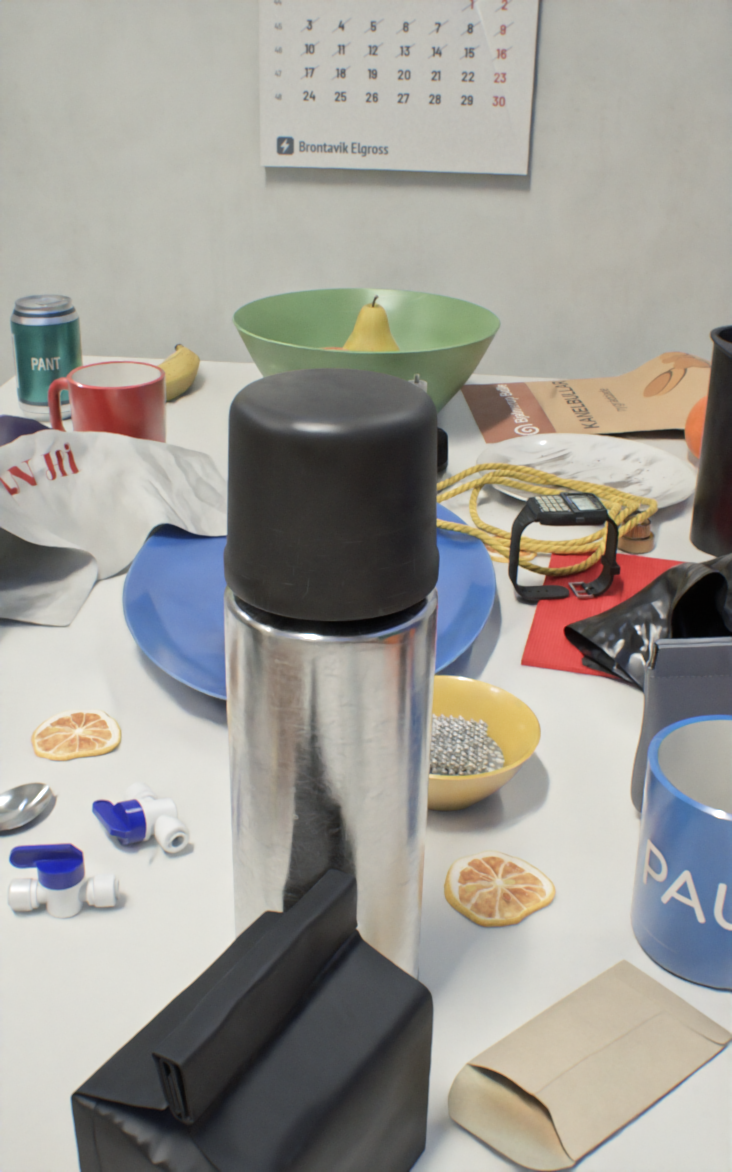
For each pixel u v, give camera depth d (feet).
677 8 4.128
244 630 1.342
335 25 4.243
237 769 1.446
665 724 1.958
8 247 4.770
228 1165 1.108
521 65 4.227
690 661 1.923
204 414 4.006
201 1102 1.102
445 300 4.144
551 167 4.405
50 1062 1.561
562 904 1.860
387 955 1.521
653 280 4.532
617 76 4.246
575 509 2.671
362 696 1.334
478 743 2.068
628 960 1.750
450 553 2.902
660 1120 1.493
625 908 1.853
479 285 4.619
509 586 2.871
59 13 4.373
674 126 4.293
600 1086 1.511
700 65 4.197
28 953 1.742
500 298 4.630
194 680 2.295
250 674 1.359
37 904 1.806
